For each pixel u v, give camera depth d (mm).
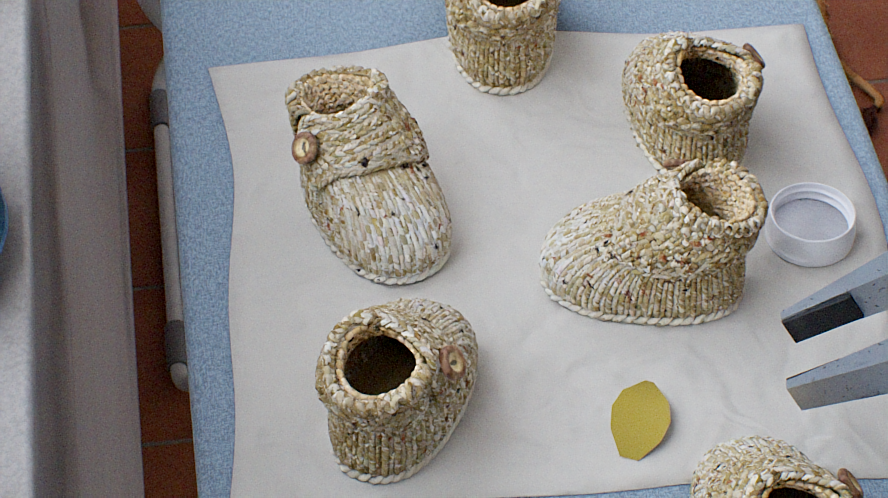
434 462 1002
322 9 1220
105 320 1805
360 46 1198
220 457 1006
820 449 1005
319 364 971
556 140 1146
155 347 2287
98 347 1678
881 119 2516
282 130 1152
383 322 972
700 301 1047
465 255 1091
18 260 928
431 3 1223
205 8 1221
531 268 1085
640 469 999
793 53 1192
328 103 1098
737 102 1082
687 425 1016
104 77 2181
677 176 1036
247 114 1161
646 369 1039
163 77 2539
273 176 1129
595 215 1055
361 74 1093
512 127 1153
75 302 1479
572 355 1046
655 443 1003
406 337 972
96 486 1501
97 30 2126
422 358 968
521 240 1098
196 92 1174
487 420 1019
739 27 1208
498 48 1152
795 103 1164
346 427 980
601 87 1174
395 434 975
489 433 1013
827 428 1014
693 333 1055
